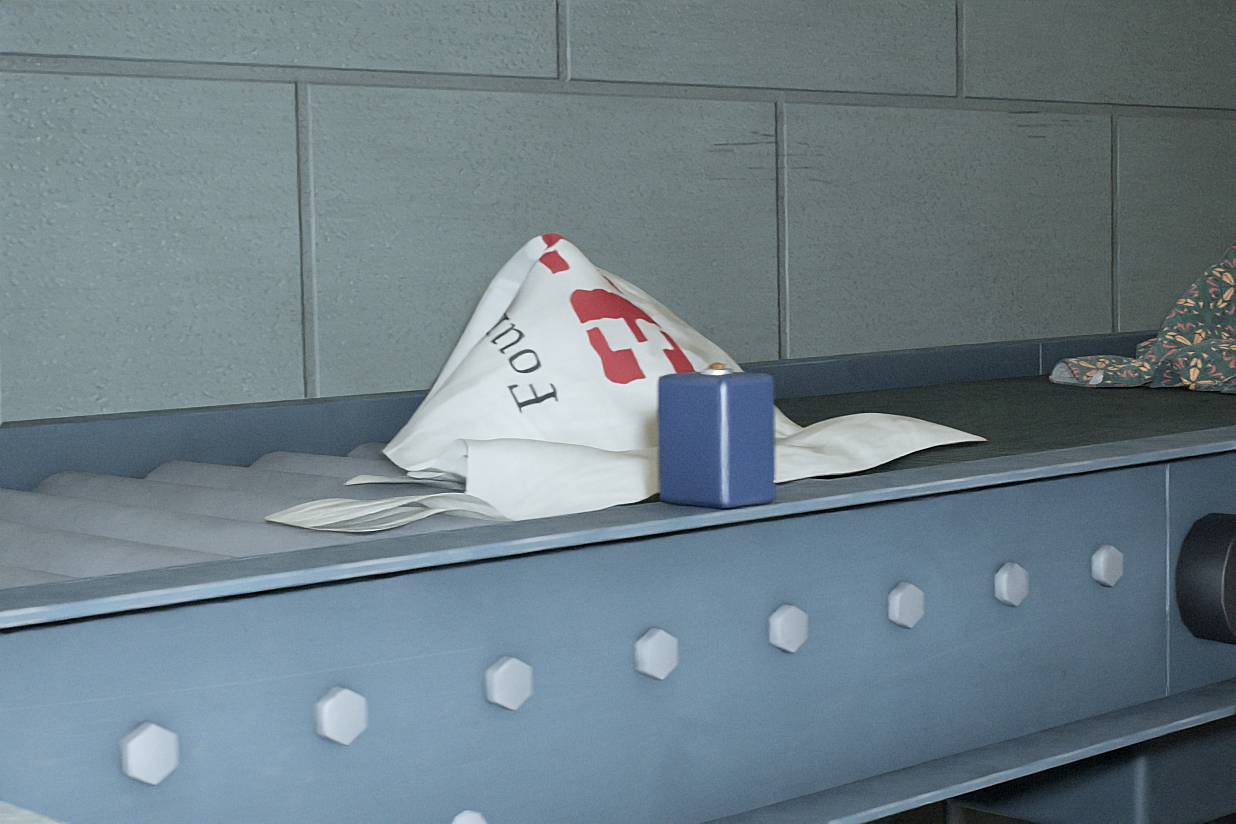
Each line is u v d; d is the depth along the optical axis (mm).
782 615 733
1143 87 1857
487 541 618
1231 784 1279
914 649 787
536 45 1403
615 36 1448
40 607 521
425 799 639
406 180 1337
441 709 642
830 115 1594
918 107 1660
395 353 1337
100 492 1019
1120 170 1840
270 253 1273
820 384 1447
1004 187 1735
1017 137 1743
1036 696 838
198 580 556
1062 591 846
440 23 1350
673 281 1493
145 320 1219
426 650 638
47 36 1172
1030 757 796
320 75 1292
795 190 1572
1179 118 1896
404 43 1332
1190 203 1912
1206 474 911
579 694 679
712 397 677
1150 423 1172
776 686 739
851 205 1613
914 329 1667
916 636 788
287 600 604
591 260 1442
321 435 1179
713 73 1511
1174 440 872
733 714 725
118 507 916
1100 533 862
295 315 1286
